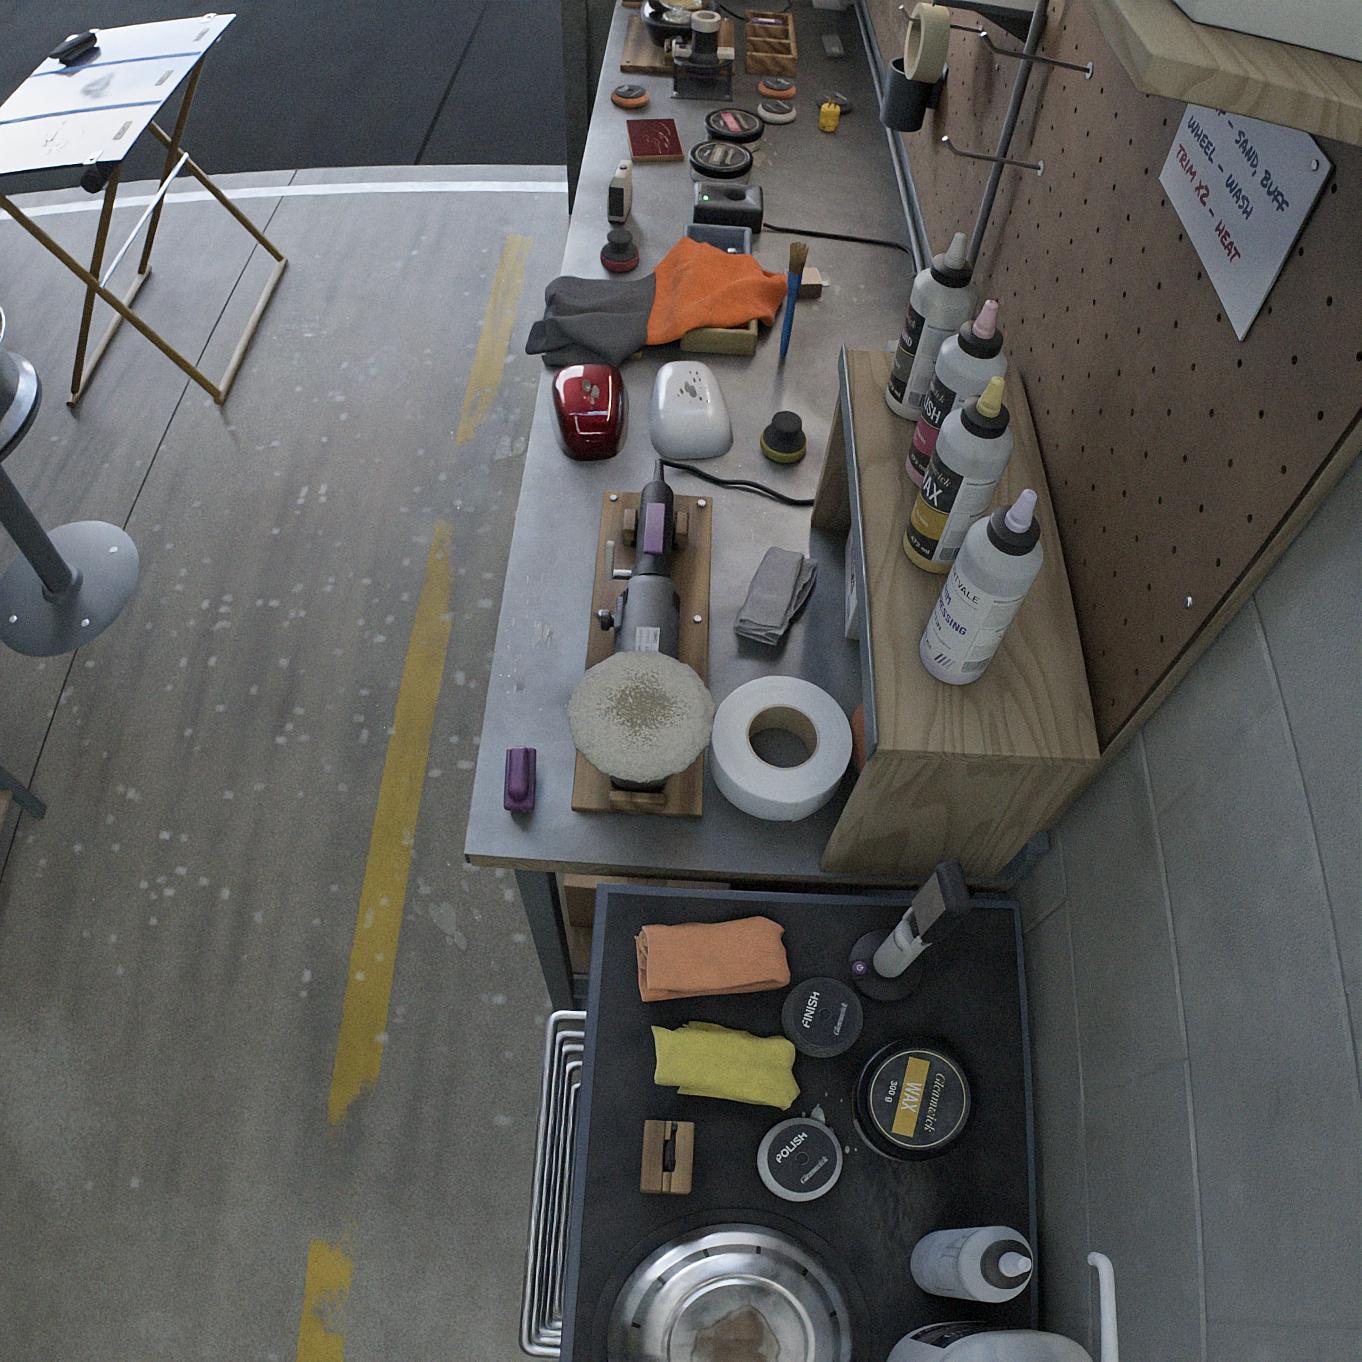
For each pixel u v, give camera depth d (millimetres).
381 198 3235
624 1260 846
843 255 1665
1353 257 488
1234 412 639
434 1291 1613
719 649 1248
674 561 1299
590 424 1377
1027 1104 926
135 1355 1508
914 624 909
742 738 1125
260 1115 1764
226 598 2368
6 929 1922
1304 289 542
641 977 982
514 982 1919
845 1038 936
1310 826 570
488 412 2688
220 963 1915
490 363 2789
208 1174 1698
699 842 1119
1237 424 636
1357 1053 488
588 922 1743
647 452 1412
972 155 1012
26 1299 1538
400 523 2488
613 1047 954
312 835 2064
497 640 1249
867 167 1825
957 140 1355
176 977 1894
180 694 2229
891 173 1817
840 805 1144
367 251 3073
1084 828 939
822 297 1601
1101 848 895
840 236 1685
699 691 1050
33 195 3361
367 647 2302
